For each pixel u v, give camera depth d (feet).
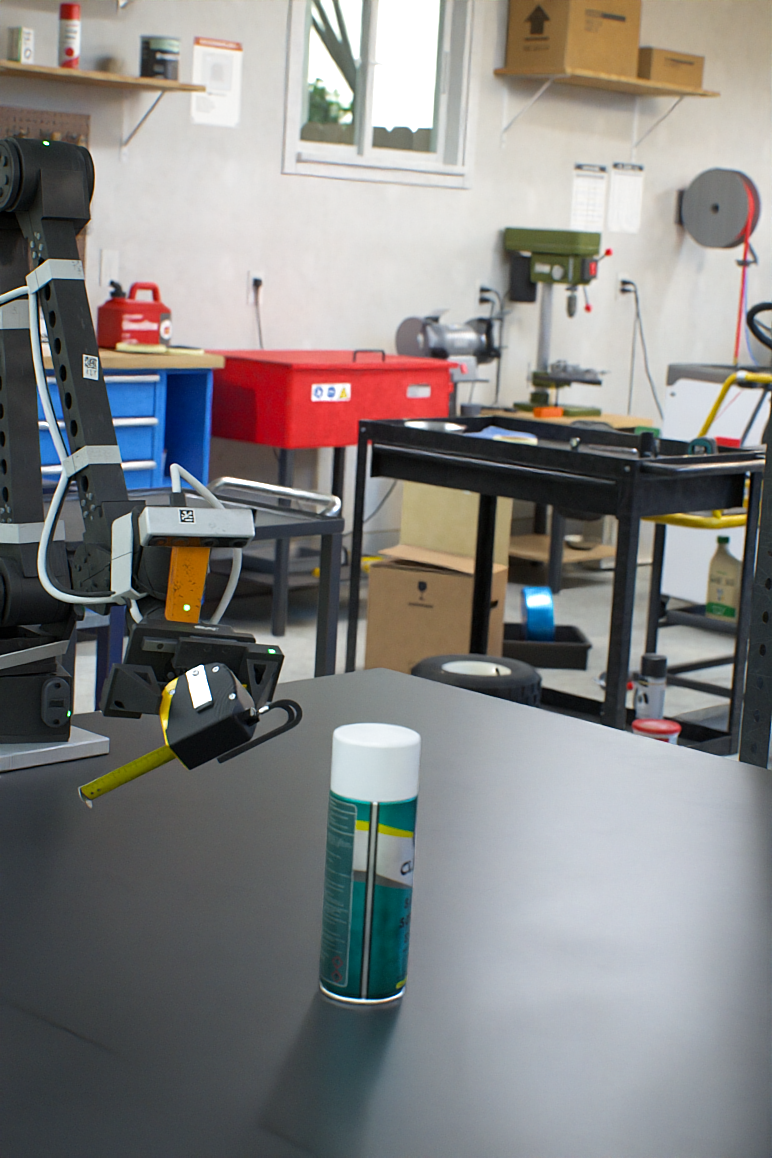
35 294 6.238
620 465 14.746
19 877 5.430
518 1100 4.204
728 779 6.876
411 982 4.833
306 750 6.932
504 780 6.695
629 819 6.324
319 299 24.310
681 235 29.307
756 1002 4.835
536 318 27.262
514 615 24.037
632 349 28.892
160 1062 4.289
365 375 22.245
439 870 5.702
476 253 26.197
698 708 19.697
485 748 7.103
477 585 17.891
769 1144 4.065
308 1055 4.370
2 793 6.205
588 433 16.973
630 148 28.147
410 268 25.357
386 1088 4.225
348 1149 3.933
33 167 6.186
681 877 5.768
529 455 15.319
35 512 6.514
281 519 11.981
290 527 11.520
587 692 20.116
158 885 5.431
